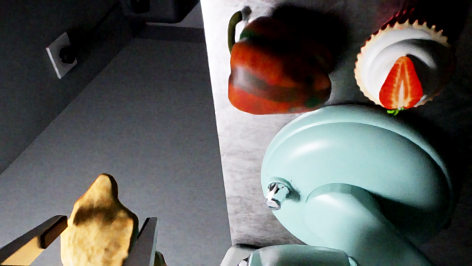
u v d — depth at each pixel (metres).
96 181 0.222
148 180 0.987
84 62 1.245
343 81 0.393
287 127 0.443
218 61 0.430
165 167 1.006
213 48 0.421
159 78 1.245
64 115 1.199
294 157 0.438
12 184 1.048
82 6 1.184
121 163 1.037
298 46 0.344
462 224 0.459
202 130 1.070
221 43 0.414
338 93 0.404
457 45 0.335
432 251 0.505
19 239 0.187
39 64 1.102
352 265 0.304
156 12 0.991
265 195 0.520
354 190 0.422
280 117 0.450
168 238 0.873
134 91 1.222
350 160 0.410
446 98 0.368
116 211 0.207
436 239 0.489
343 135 0.401
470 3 0.311
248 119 0.469
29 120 1.118
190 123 1.094
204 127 1.076
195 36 1.366
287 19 0.372
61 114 1.204
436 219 0.431
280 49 0.343
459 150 0.398
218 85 0.451
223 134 0.499
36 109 1.130
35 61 1.088
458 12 0.318
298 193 0.466
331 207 0.432
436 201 0.413
